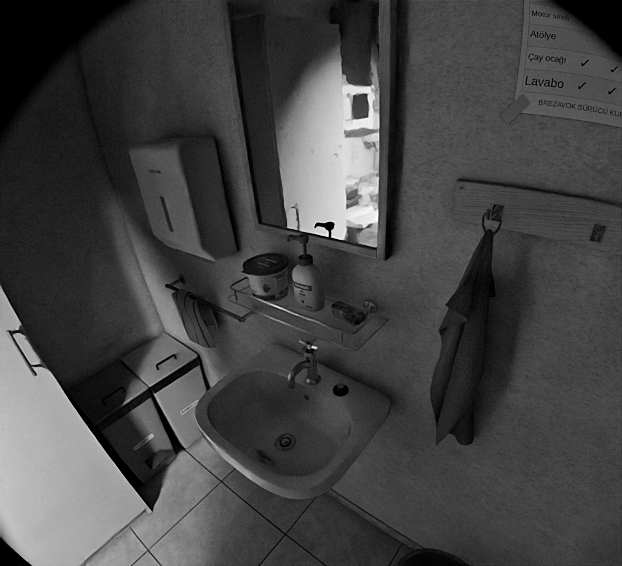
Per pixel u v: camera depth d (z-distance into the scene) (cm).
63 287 139.4
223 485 169.0
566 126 45.4
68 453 113.1
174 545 144.2
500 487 91.2
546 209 51.6
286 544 144.8
